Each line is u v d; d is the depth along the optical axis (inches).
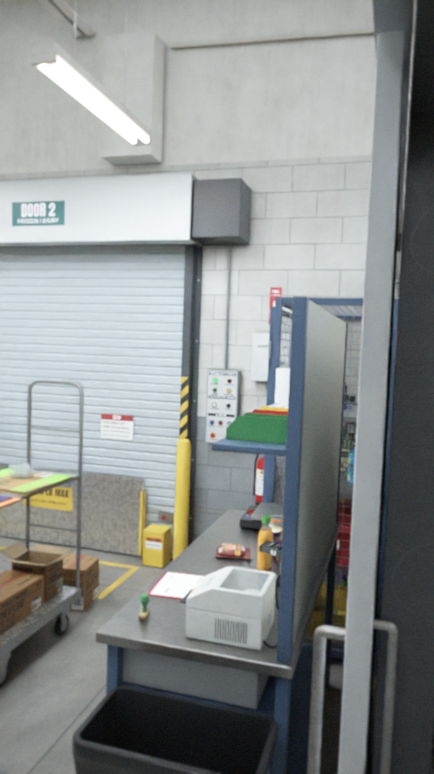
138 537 199.78
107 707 68.67
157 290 197.78
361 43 177.03
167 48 193.76
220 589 71.28
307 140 182.95
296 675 119.85
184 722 68.96
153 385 199.13
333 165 181.21
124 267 200.63
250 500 194.33
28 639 142.18
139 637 72.54
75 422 207.71
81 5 201.33
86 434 206.63
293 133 184.02
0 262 214.30
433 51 36.10
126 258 200.25
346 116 179.36
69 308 206.76
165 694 70.25
